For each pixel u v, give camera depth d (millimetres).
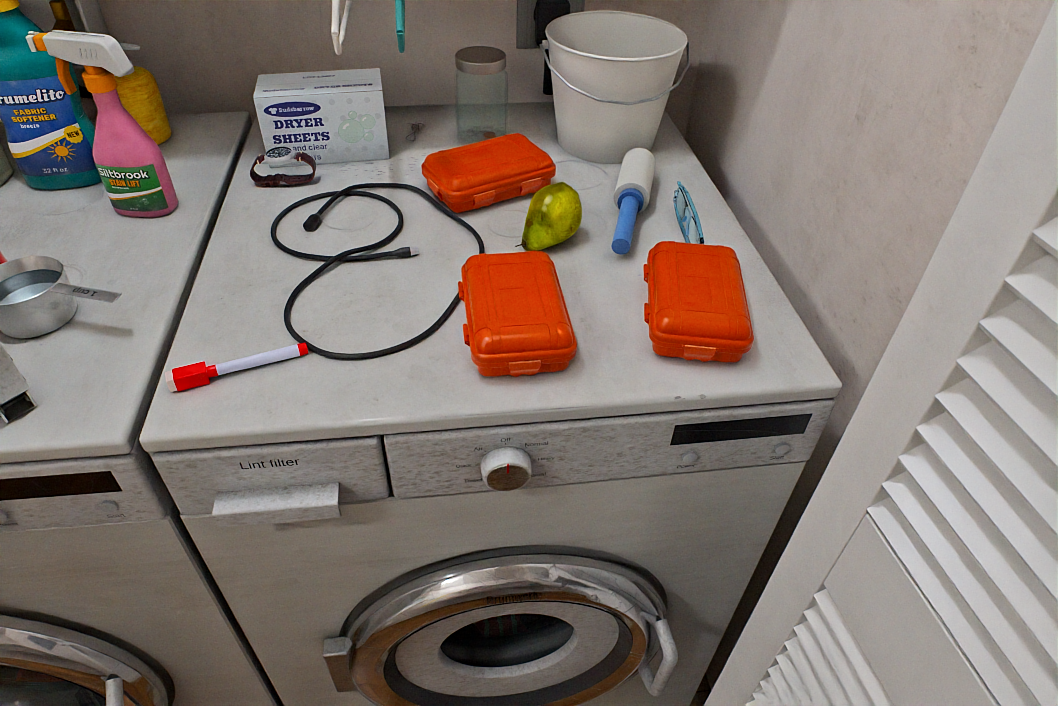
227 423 647
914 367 440
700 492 808
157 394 671
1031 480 372
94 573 762
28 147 897
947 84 660
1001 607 409
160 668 943
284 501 684
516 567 820
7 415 641
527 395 685
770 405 719
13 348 712
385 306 779
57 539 713
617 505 803
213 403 664
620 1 1184
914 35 700
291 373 697
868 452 496
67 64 791
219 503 679
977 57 619
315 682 1013
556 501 782
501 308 704
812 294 938
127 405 659
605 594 852
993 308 380
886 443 476
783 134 985
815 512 573
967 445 422
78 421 642
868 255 807
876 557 503
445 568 830
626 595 869
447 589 816
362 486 712
